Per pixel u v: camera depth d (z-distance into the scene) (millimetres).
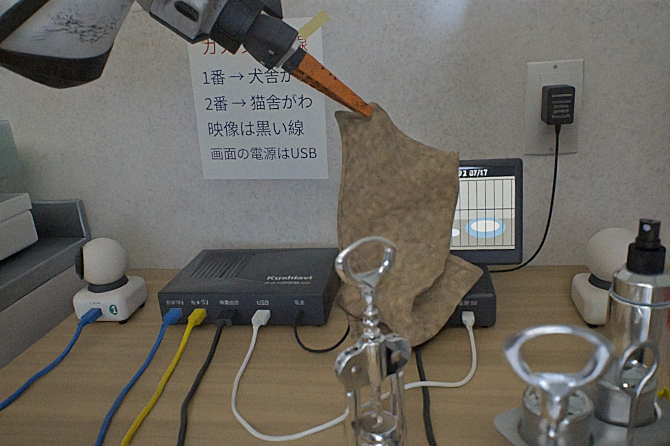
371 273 383
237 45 530
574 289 631
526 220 763
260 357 596
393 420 428
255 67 750
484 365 550
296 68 547
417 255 610
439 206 606
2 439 496
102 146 825
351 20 713
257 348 615
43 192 866
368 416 436
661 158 710
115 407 522
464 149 744
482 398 501
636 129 703
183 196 831
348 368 389
